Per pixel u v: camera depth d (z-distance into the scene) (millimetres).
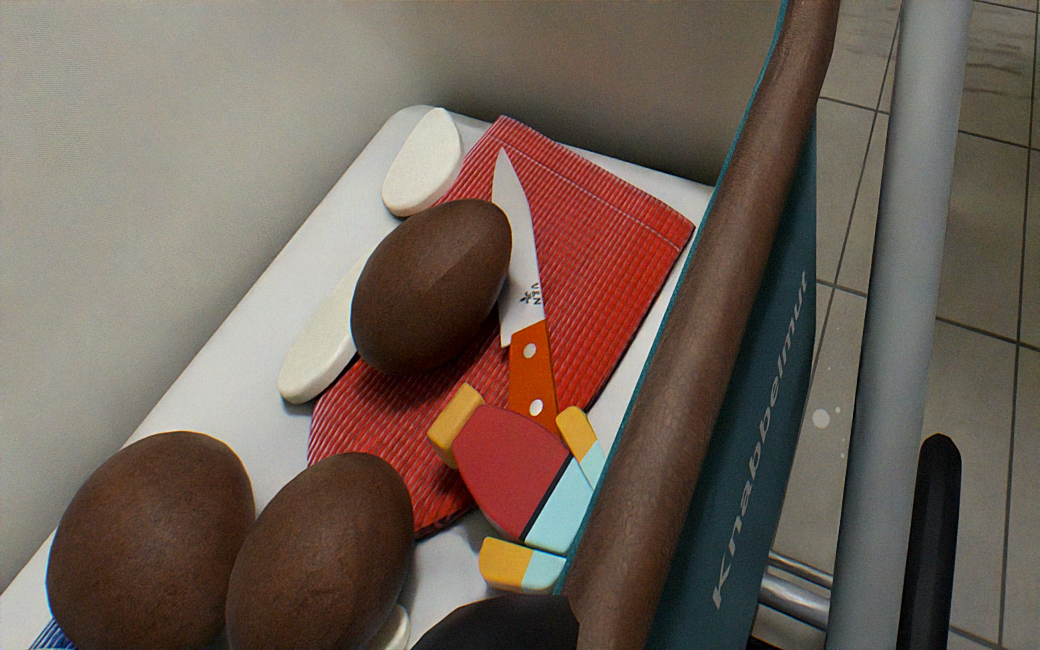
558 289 362
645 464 151
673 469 152
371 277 305
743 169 200
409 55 447
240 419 335
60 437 319
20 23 295
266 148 397
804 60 228
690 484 156
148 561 254
